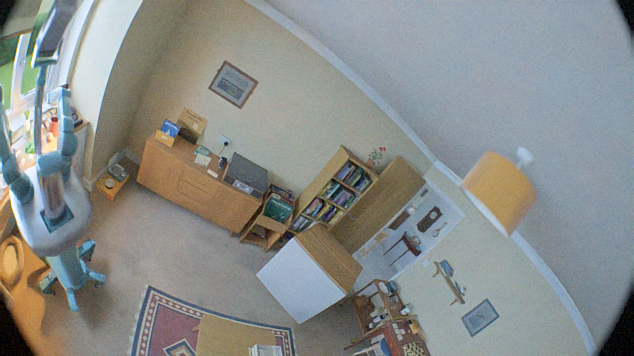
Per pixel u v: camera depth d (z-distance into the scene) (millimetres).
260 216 2273
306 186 2740
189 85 1863
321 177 2554
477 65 464
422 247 4425
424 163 2986
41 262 421
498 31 284
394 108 2251
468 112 786
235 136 2239
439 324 1721
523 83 333
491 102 551
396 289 2321
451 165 2281
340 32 1183
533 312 907
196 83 1873
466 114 822
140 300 1056
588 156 204
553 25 133
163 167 1751
